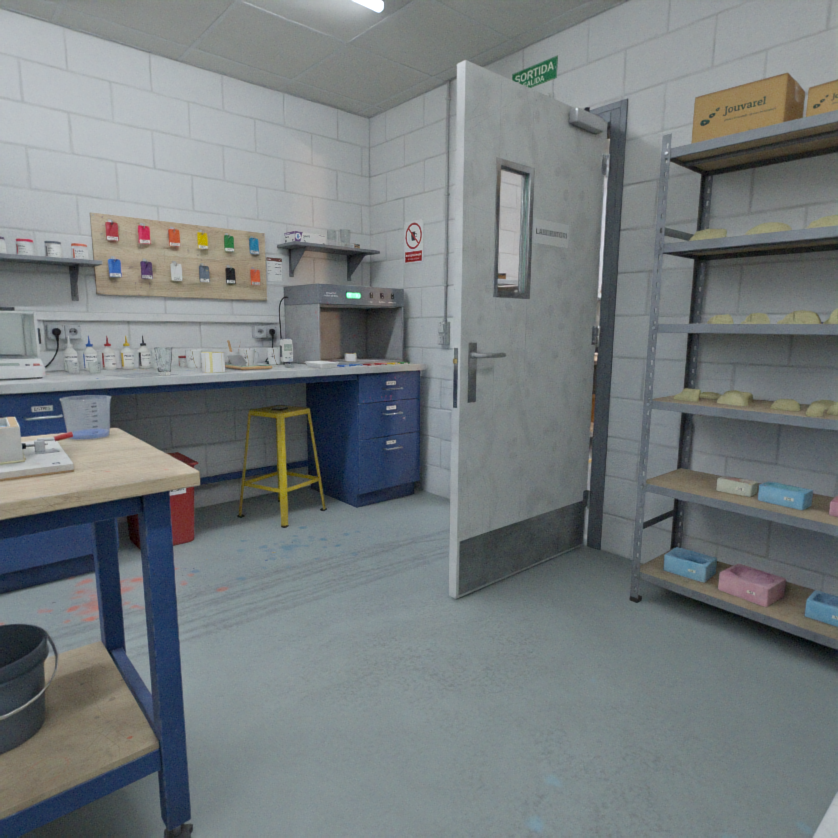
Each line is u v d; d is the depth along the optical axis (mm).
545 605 2371
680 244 2116
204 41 2979
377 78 3407
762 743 1591
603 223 6104
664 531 2695
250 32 2884
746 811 1366
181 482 1091
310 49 3056
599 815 1352
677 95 2450
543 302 2534
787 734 1627
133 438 1422
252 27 2835
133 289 3172
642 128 2579
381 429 3610
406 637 2119
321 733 1616
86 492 986
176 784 1210
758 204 2260
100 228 3031
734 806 1380
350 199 4032
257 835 1291
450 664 1951
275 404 3853
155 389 2704
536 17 2723
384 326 3989
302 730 1628
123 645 1564
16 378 2524
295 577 2615
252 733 1614
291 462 3991
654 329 2219
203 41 2979
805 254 2159
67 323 3006
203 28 2848
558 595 2461
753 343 2325
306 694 1786
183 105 3241
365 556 2860
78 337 3000
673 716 1699
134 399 3269
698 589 2218
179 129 3243
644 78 2550
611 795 1410
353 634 2136
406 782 1445
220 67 3278
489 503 2467
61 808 1076
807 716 1704
